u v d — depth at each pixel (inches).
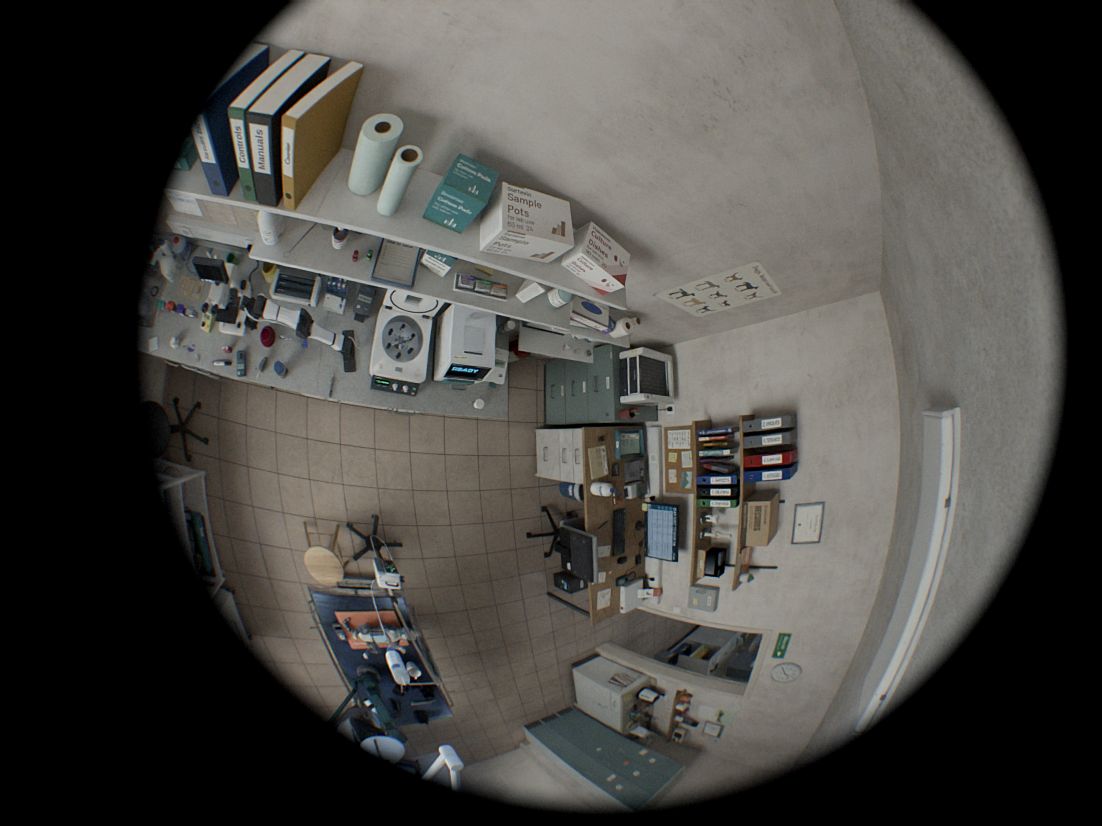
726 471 80.04
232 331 24.55
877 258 45.23
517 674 71.76
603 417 96.15
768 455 69.26
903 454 43.83
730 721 43.44
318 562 36.57
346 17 6.28
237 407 38.03
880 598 31.98
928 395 25.90
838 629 41.07
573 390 107.54
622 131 27.18
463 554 81.60
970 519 7.95
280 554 34.99
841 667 31.80
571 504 117.37
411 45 12.38
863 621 36.43
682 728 53.09
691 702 59.40
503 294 48.12
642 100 22.97
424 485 80.44
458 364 52.47
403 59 13.50
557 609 97.60
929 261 18.27
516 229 30.84
